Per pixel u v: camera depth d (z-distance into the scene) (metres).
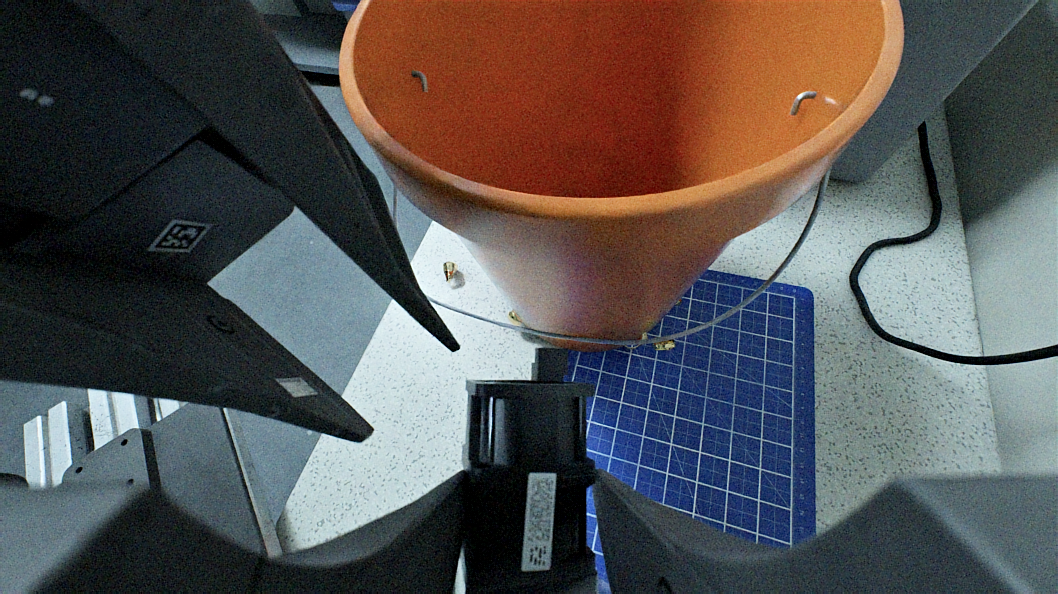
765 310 0.395
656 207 0.129
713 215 0.135
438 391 0.395
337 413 0.123
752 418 0.351
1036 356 0.260
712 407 0.359
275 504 1.069
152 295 0.100
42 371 0.074
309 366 1.242
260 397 0.101
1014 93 0.409
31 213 0.096
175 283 0.117
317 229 1.493
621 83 0.335
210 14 0.062
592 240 0.143
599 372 0.384
